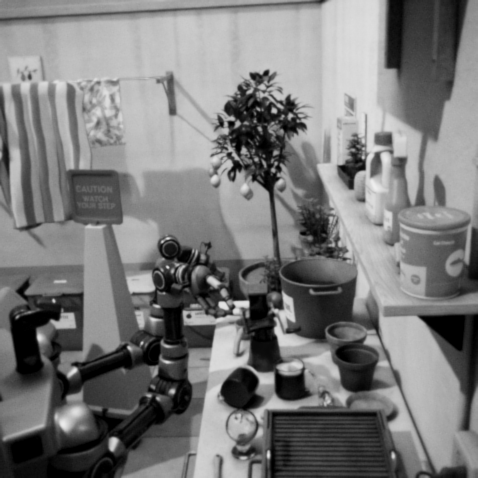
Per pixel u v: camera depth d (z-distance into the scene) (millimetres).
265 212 3990
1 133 3457
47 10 3639
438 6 1157
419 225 961
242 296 4182
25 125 3408
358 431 1408
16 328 1468
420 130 1455
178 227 4047
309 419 1464
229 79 3738
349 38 2532
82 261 4152
